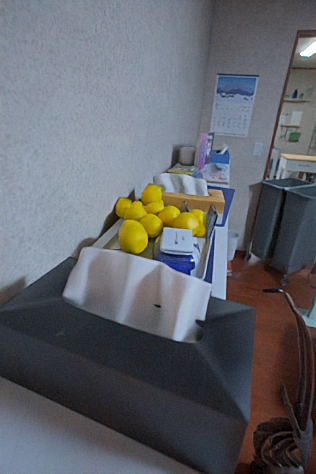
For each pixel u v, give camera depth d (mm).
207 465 231
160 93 1020
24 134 369
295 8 2149
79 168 525
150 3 769
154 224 596
